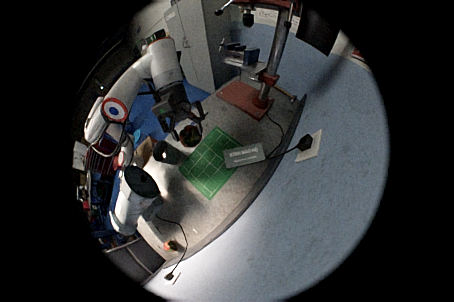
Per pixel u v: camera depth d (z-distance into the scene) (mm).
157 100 137
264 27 380
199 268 108
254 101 475
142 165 580
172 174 420
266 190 281
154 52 93
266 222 149
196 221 348
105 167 841
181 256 227
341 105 90
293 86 863
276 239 88
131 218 172
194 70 1194
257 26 403
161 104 134
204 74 1174
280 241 78
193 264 140
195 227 336
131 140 462
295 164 216
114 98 69
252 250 100
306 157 168
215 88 1360
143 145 646
